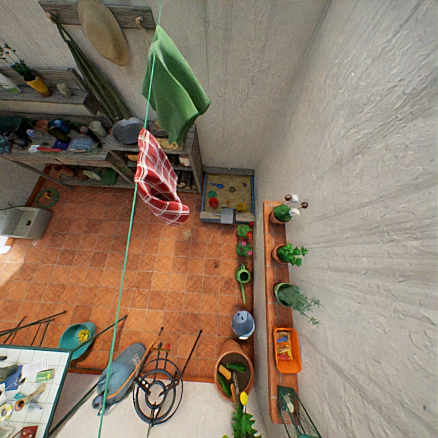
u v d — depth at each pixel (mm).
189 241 2034
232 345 1515
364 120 498
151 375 1554
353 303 494
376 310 423
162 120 802
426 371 317
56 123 1463
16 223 2000
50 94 1181
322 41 758
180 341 1675
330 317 587
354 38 562
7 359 1029
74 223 2094
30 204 2157
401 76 400
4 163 1876
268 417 1110
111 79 1144
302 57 949
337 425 523
